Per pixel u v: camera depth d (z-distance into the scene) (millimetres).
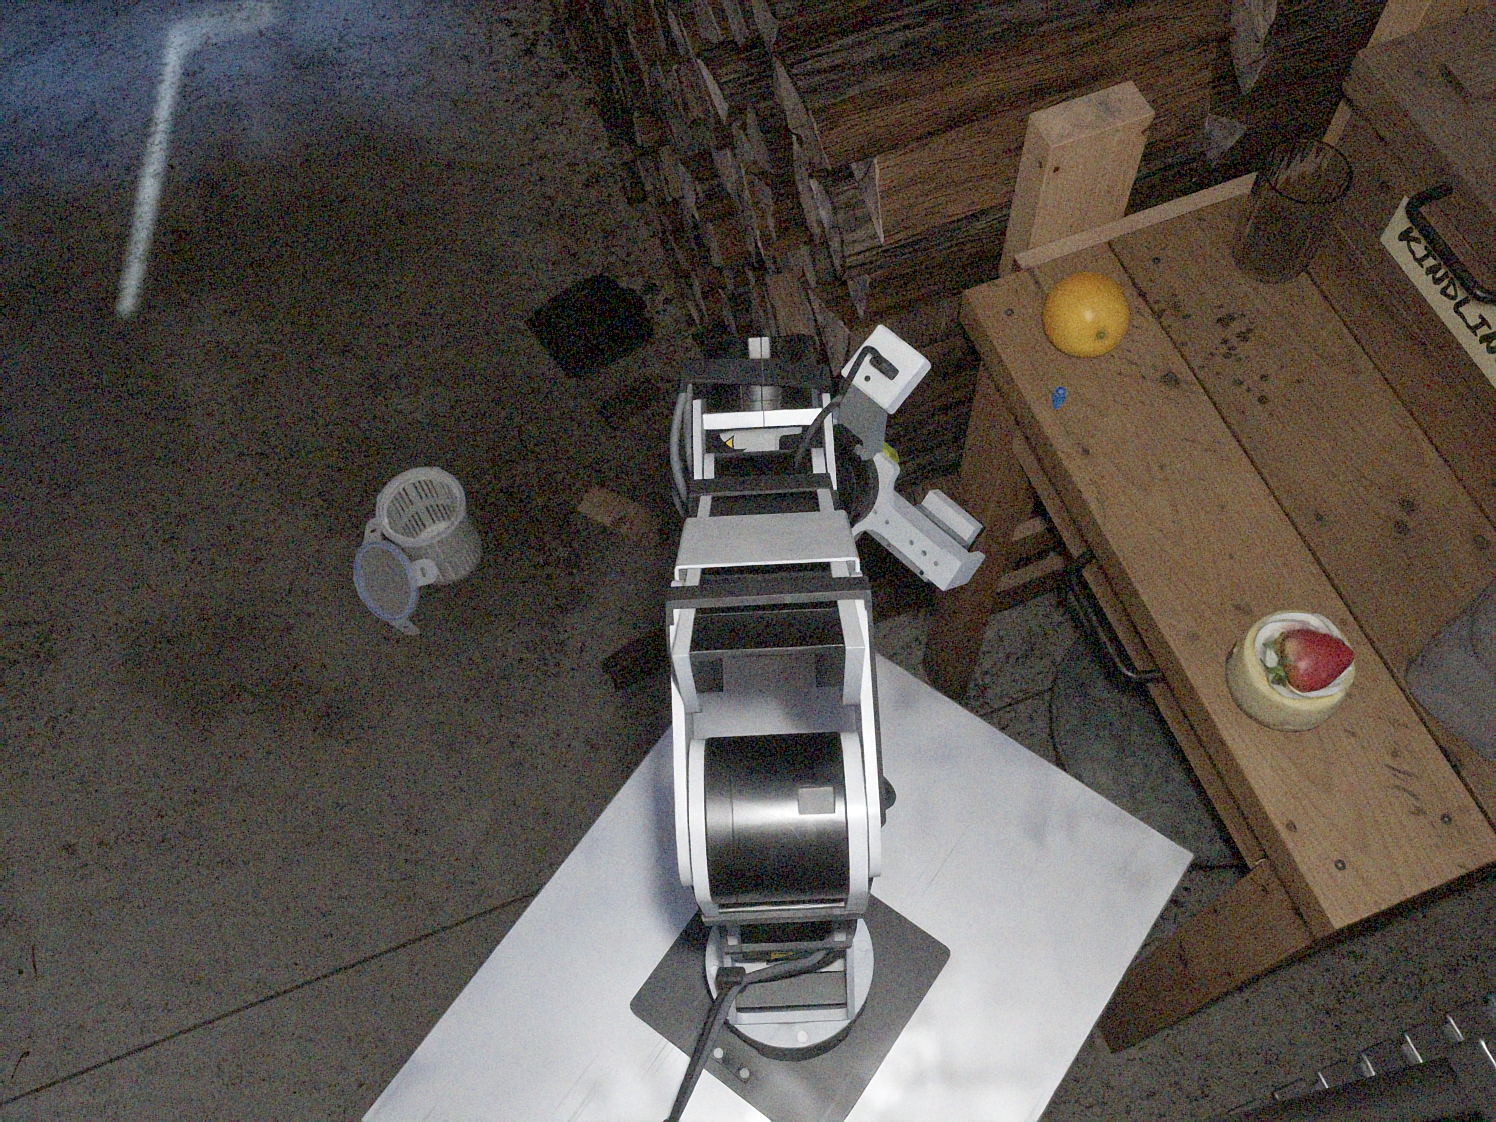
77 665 1856
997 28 1123
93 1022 1642
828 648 420
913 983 805
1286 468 995
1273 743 902
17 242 2199
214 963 1669
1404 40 962
